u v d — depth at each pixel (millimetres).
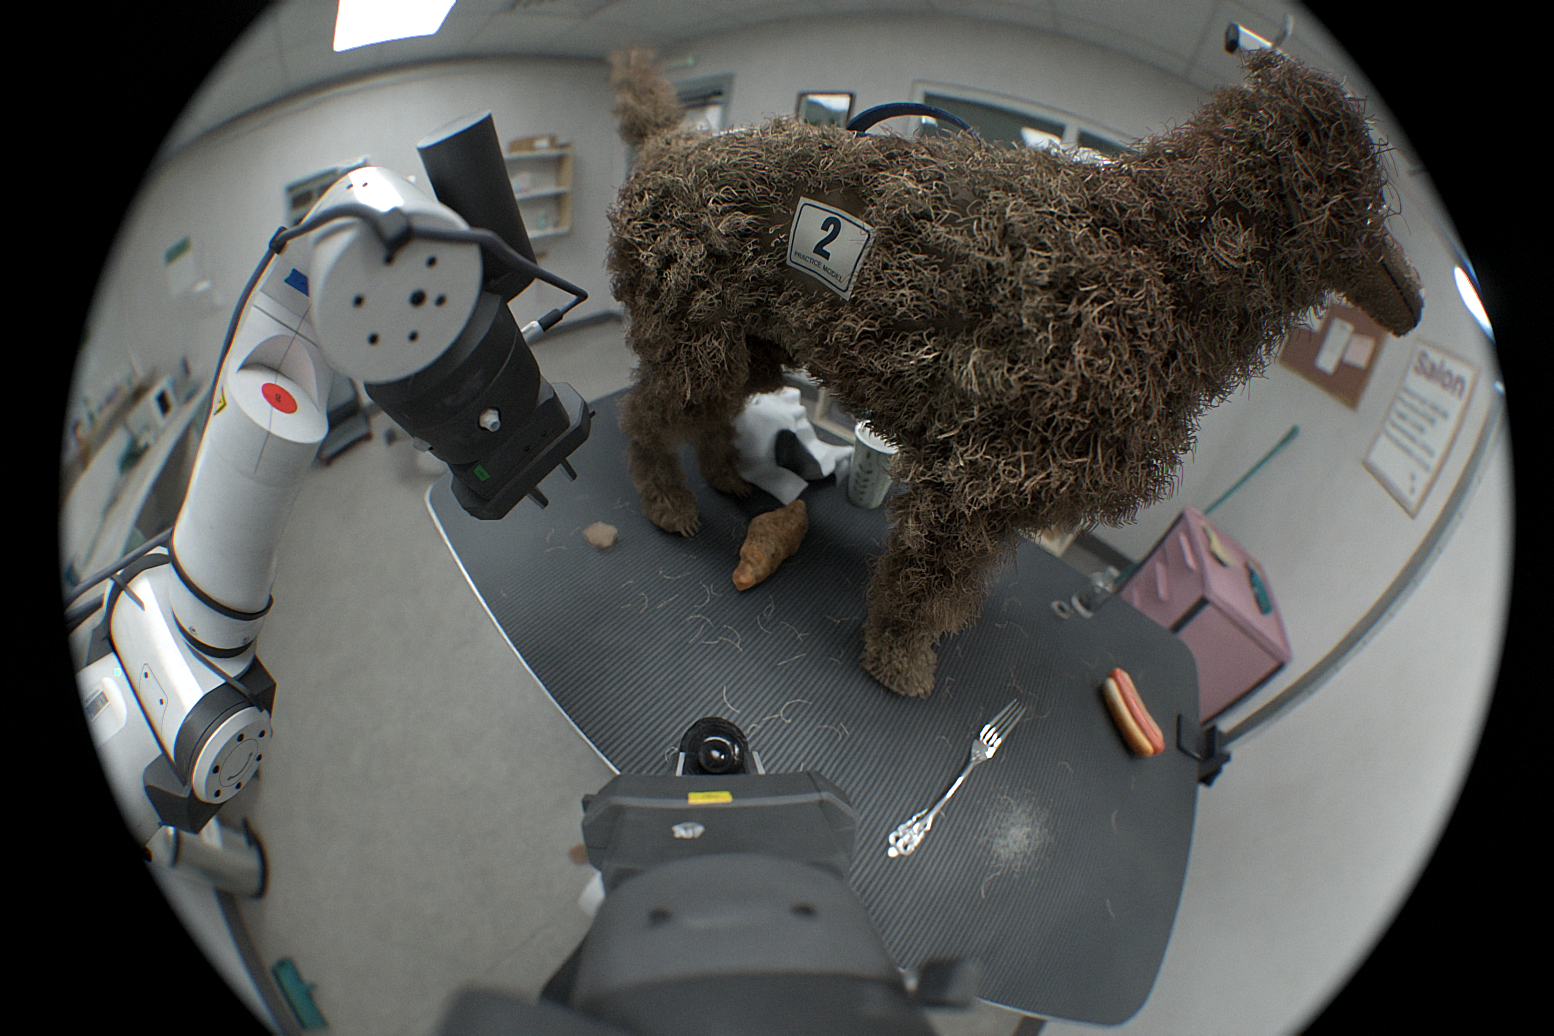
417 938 383
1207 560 699
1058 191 126
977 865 262
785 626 438
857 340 246
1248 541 864
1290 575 588
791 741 346
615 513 523
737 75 1582
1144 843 250
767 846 113
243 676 71
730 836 118
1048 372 166
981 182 153
